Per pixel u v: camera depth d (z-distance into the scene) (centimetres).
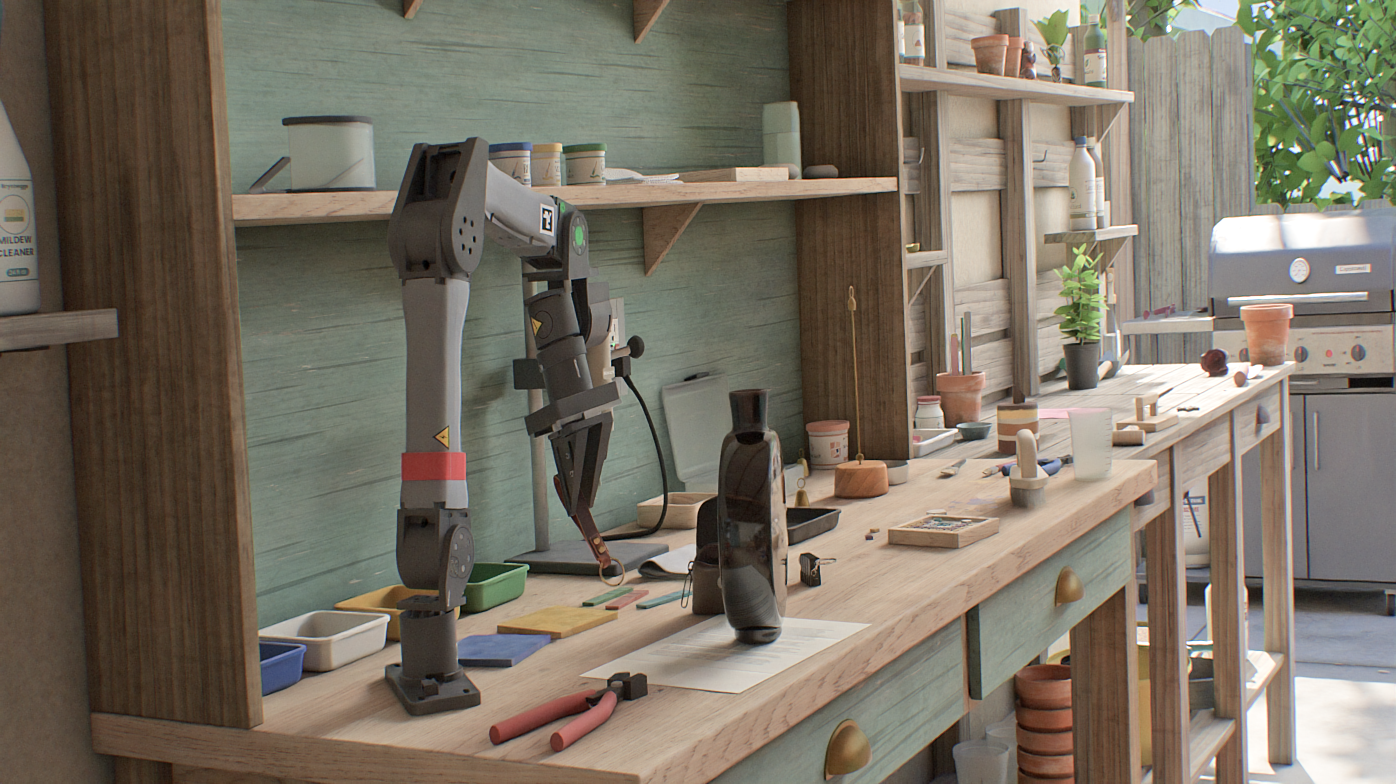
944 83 365.6
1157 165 732.0
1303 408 636.0
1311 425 634.8
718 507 184.8
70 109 178.6
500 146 226.6
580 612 210.1
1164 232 732.6
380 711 175.0
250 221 179.1
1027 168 440.0
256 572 204.0
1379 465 623.6
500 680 183.8
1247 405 433.9
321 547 214.0
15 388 176.4
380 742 163.9
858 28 323.2
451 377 181.6
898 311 323.3
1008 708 444.7
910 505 274.2
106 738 183.0
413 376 181.5
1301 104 942.1
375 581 223.0
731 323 309.6
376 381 223.5
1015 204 439.7
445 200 182.0
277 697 183.8
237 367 170.8
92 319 160.8
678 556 236.7
